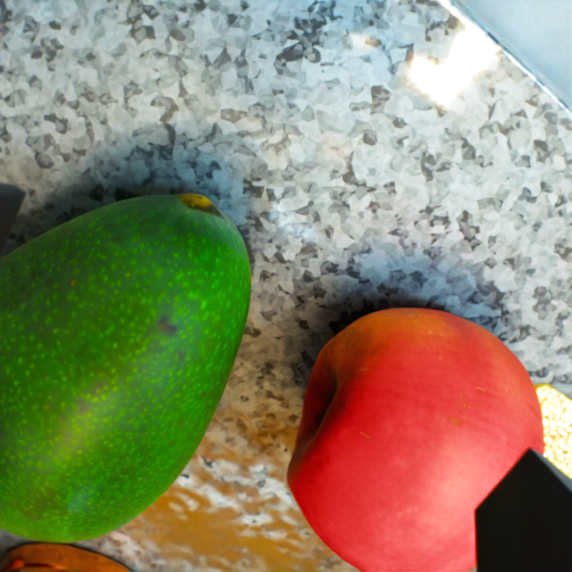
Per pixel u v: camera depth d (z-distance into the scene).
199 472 0.231
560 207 0.178
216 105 0.170
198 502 0.239
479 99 0.165
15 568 0.249
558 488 0.067
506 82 0.162
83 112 0.172
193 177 0.179
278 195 0.181
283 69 0.164
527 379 0.164
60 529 0.153
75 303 0.140
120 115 0.172
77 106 0.171
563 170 0.172
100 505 0.150
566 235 0.181
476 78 0.162
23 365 0.138
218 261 0.149
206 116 0.171
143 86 0.168
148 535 0.250
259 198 0.182
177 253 0.145
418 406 0.146
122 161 0.178
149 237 0.145
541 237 0.182
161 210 0.151
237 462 0.228
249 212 0.184
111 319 0.140
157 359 0.143
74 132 0.174
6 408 0.138
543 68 1.022
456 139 0.171
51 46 0.163
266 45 0.162
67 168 0.180
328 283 0.193
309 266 0.191
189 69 0.165
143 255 0.143
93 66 0.165
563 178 0.173
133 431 0.145
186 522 0.245
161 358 0.143
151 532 0.249
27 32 0.161
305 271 0.191
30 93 0.169
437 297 0.193
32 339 0.139
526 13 0.981
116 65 0.165
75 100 0.170
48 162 0.179
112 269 0.142
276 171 0.178
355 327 0.170
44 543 0.258
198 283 0.146
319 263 0.190
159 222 0.148
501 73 0.161
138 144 0.176
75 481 0.144
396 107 0.167
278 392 0.212
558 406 0.208
